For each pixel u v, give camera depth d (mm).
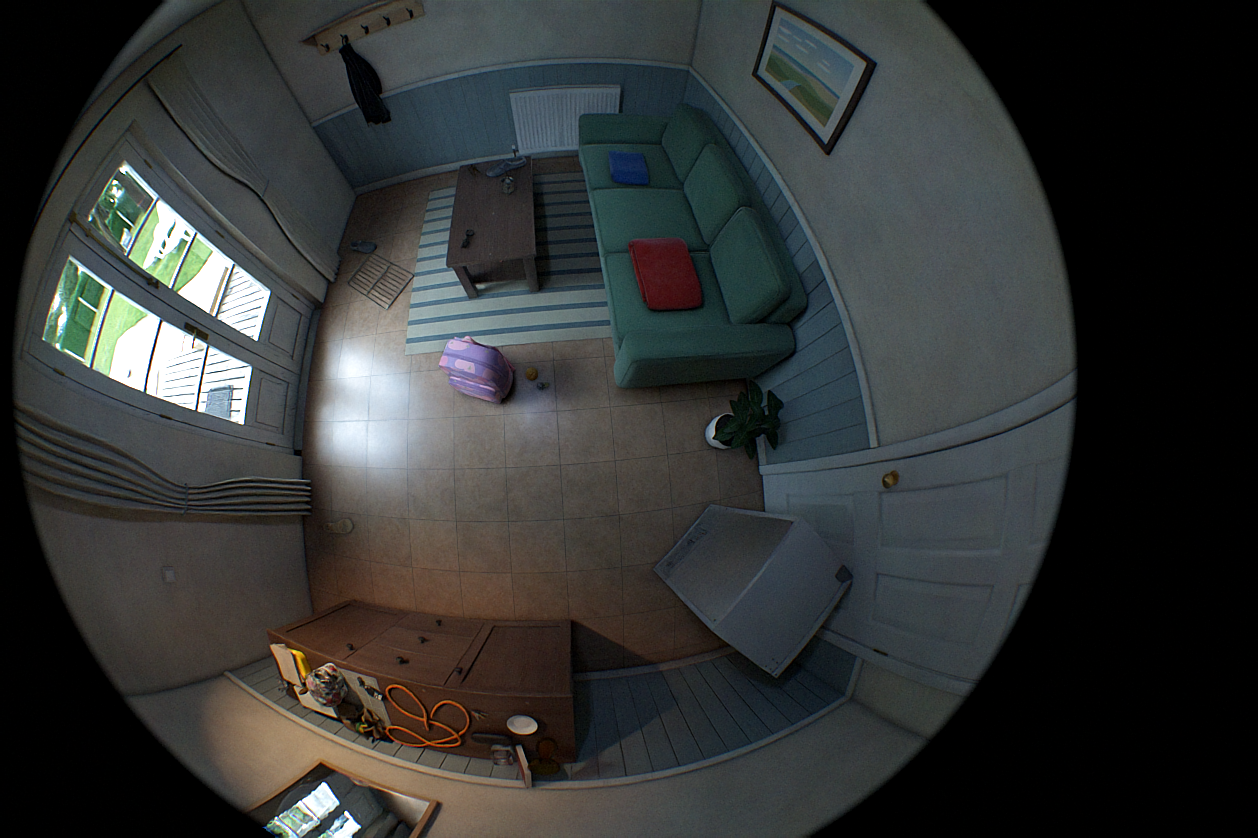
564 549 1645
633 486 1720
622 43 1463
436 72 1621
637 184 1834
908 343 623
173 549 683
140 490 555
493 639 1264
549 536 1673
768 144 1156
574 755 655
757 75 961
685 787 385
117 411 522
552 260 2170
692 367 1406
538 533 1682
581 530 1671
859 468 870
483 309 2096
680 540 1579
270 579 1294
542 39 1454
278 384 1840
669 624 1452
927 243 458
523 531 1690
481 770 587
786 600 747
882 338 751
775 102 961
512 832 250
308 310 2179
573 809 372
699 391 1844
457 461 1829
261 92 1076
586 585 1574
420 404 1946
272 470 1578
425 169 2507
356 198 2610
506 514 1724
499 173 1895
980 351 305
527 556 1646
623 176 1777
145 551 500
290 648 814
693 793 339
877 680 351
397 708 746
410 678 828
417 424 1910
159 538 618
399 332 2105
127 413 615
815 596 729
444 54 1487
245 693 550
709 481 1686
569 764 636
